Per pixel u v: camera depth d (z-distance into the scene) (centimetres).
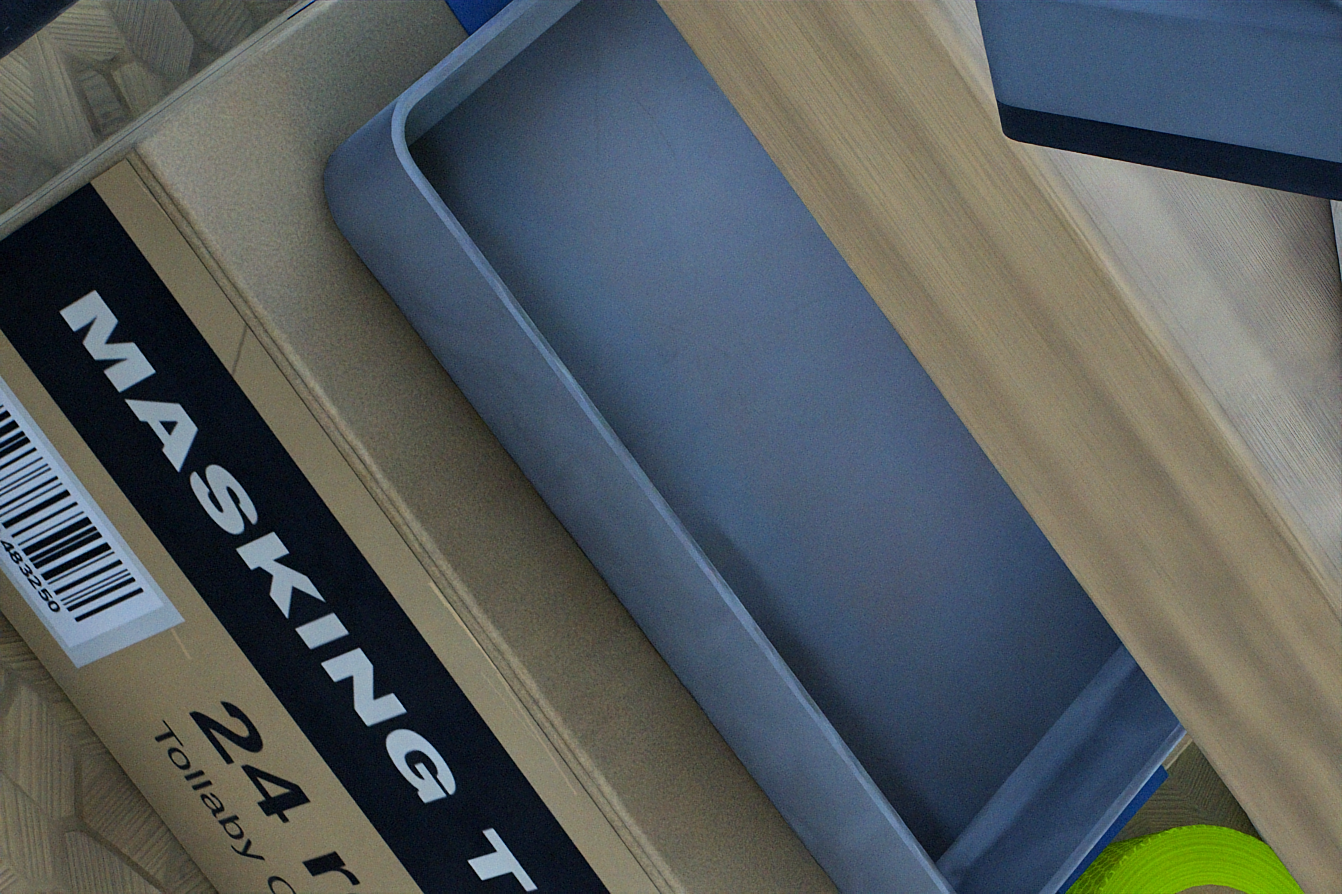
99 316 79.2
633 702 80.1
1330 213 39.7
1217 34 14.5
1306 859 42.2
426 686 80.8
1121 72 15.2
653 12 82.8
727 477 82.1
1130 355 38.3
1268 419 38.6
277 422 77.8
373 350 77.3
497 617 78.3
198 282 76.3
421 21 79.3
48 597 87.9
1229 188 38.8
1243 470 38.6
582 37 81.4
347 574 79.8
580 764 79.4
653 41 82.6
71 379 81.4
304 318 76.4
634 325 81.1
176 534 82.8
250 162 76.2
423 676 80.6
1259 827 42.3
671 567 77.5
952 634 85.5
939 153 37.9
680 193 82.5
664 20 82.9
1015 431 40.1
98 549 85.2
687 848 80.4
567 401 75.7
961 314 39.3
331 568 80.1
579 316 80.2
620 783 79.6
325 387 76.5
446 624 78.8
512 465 79.1
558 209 80.3
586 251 80.6
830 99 38.2
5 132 91.8
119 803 91.0
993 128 37.2
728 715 80.0
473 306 75.5
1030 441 40.0
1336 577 39.0
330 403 76.5
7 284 80.5
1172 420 38.6
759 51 38.3
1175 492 39.3
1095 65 15.3
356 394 76.9
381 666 81.3
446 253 74.8
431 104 78.5
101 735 90.5
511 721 79.7
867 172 38.7
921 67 37.2
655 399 81.2
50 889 89.5
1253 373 38.6
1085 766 85.6
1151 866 105.3
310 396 76.7
